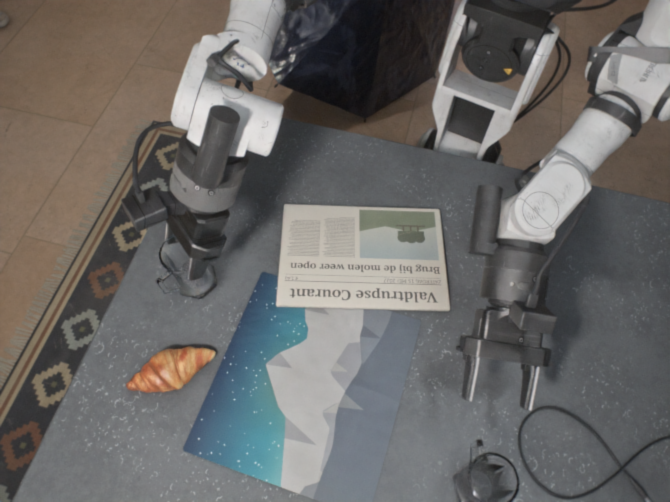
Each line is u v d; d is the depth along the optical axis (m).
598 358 0.864
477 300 0.910
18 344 1.641
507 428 0.804
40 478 0.748
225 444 0.778
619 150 2.119
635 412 0.822
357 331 0.873
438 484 0.762
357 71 1.991
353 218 0.975
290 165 1.042
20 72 2.235
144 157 2.018
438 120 1.063
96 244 1.823
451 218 0.992
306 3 0.715
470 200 1.014
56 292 1.730
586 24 2.511
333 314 0.886
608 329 0.890
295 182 1.022
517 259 0.692
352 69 1.978
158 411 0.801
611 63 0.719
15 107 2.135
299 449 0.778
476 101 0.992
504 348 0.697
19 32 2.362
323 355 0.851
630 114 0.714
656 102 0.698
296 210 0.979
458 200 1.013
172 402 0.808
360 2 1.848
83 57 2.290
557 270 0.944
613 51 0.716
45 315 1.688
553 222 0.681
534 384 0.708
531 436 0.799
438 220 0.979
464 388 0.718
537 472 0.774
